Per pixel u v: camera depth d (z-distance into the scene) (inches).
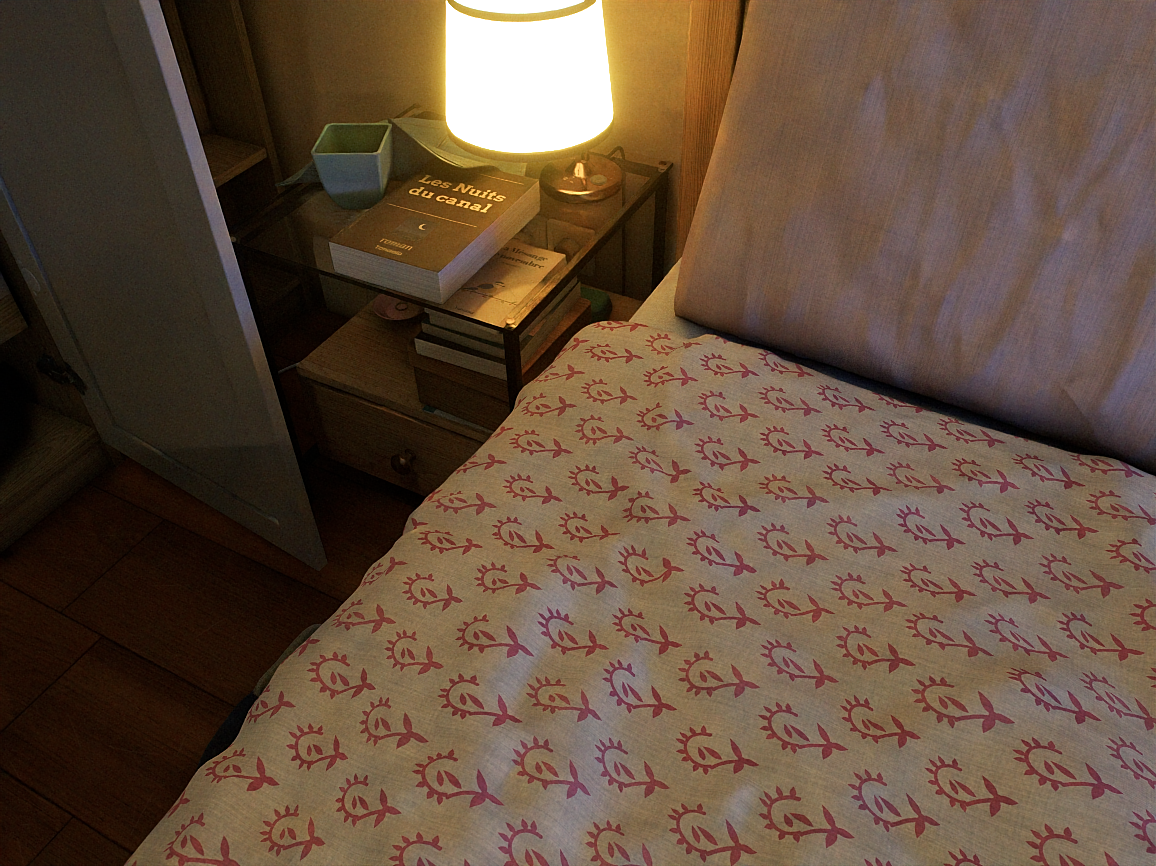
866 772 23.84
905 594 28.10
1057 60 29.66
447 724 24.92
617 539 30.08
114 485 63.00
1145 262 29.93
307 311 76.95
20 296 55.56
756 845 23.01
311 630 51.90
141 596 56.31
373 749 24.79
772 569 28.93
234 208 74.42
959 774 23.58
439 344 48.29
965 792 23.26
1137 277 30.18
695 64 43.39
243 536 59.62
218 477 55.27
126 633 54.40
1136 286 30.28
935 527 30.14
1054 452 32.86
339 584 56.78
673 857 22.91
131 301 48.24
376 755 24.62
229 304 42.13
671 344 37.61
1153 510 30.56
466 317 43.12
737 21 41.34
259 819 24.28
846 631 27.02
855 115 32.99
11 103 43.36
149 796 47.29
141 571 57.68
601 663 26.50
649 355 37.01
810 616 27.76
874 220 33.45
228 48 63.30
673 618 28.01
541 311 44.65
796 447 32.54
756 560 29.23
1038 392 33.19
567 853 22.74
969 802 23.09
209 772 25.94
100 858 45.08
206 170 38.08
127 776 48.07
